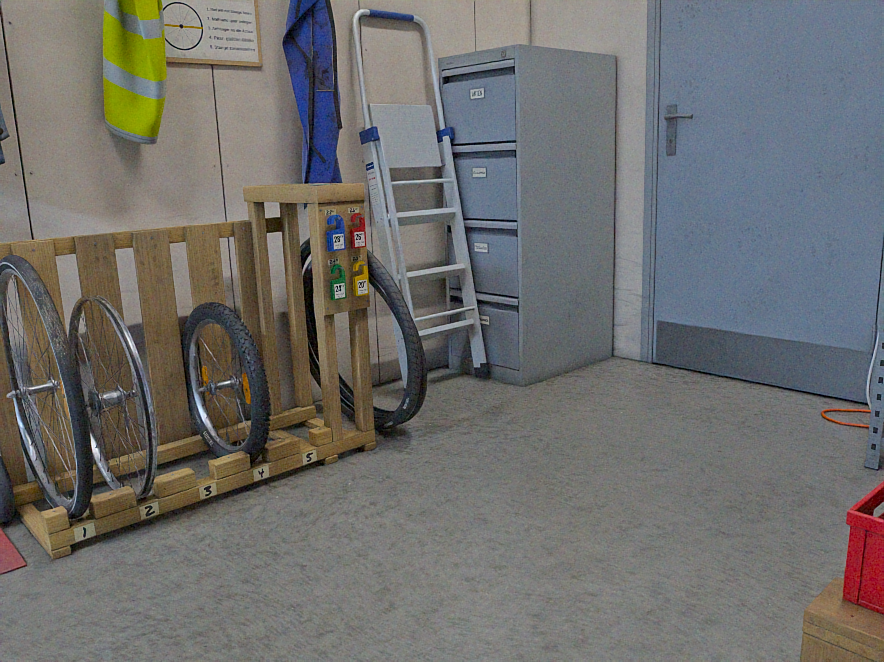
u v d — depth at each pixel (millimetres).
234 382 2263
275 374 2570
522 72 2768
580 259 3172
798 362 2821
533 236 2943
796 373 2835
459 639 1447
